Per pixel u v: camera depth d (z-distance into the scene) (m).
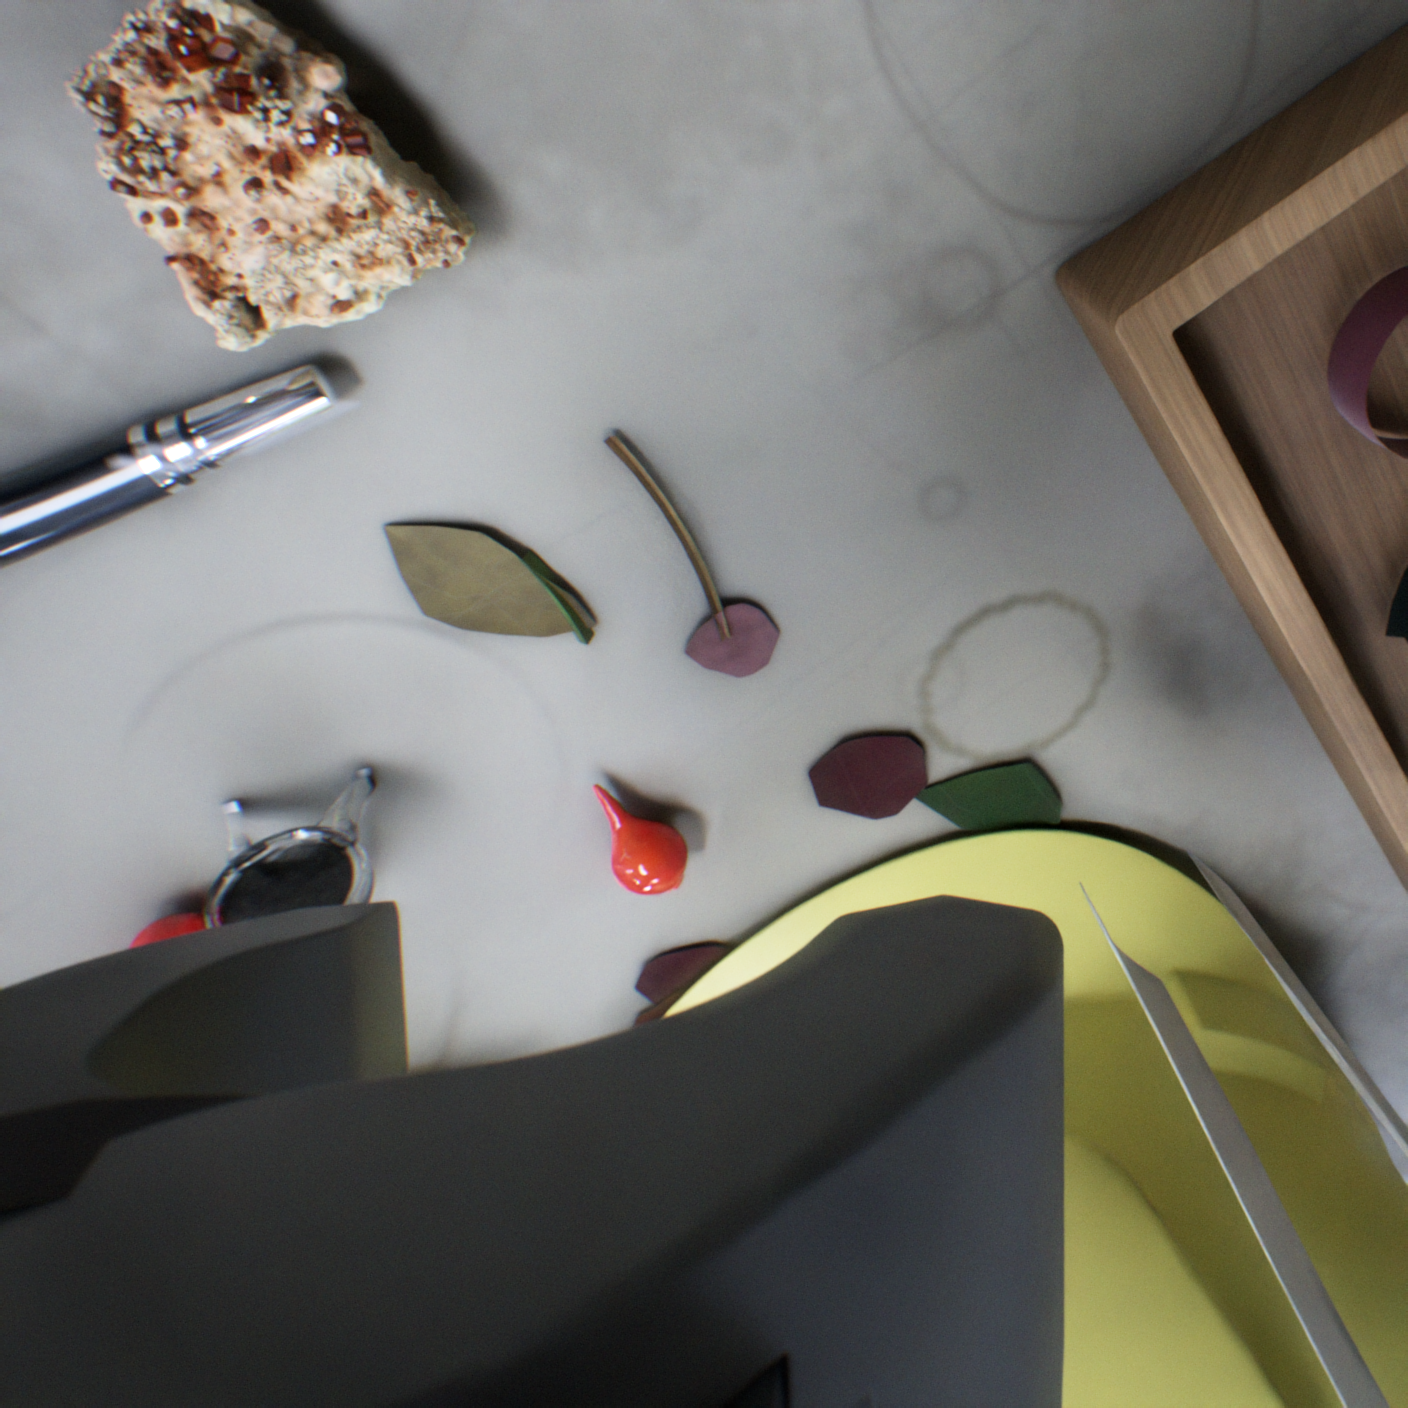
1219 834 0.361
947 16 0.241
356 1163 0.091
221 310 0.205
